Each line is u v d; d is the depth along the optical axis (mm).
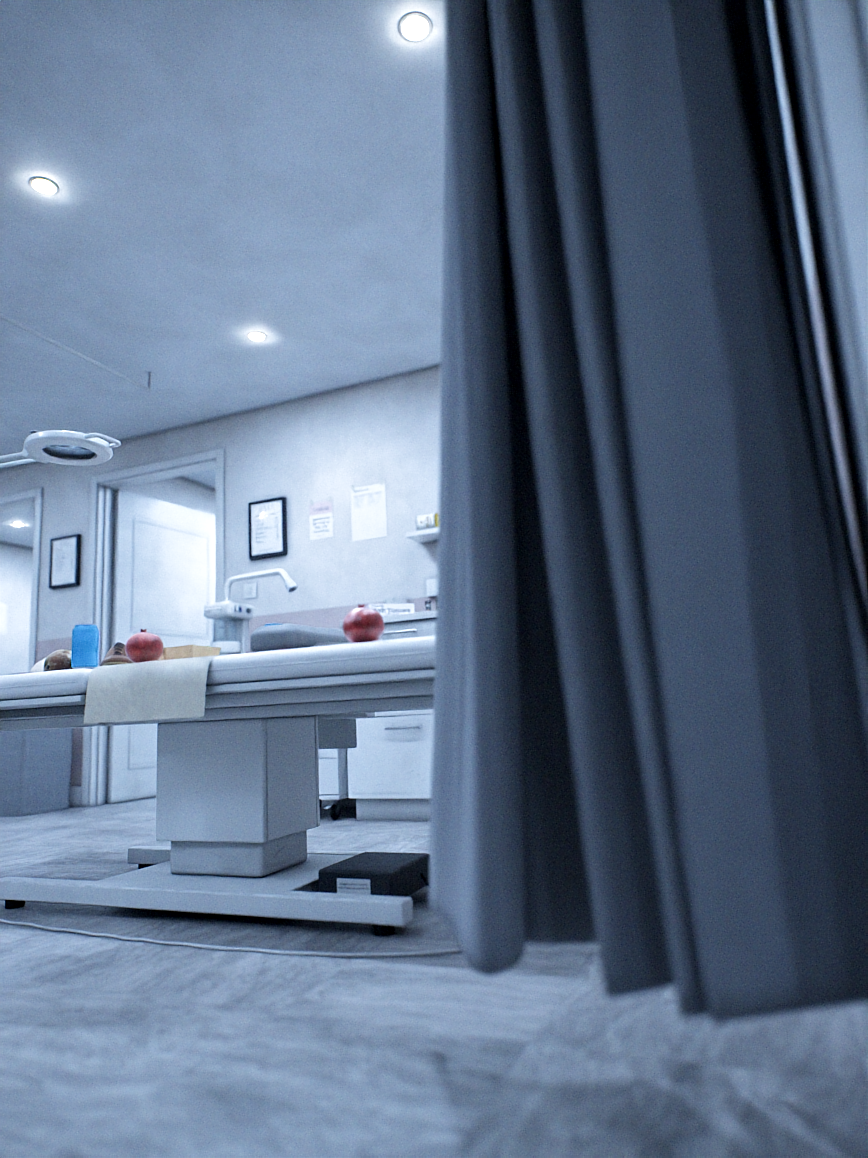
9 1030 1202
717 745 819
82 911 1966
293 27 2056
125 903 1882
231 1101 942
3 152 2446
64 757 4580
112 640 4902
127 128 2374
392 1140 838
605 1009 1167
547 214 1024
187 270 3132
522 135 1009
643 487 856
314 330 3668
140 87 2224
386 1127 865
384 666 1617
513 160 968
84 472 5045
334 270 3184
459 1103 909
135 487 5280
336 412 4318
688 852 785
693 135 988
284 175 2613
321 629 1965
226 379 4144
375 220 2875
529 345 933
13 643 7391
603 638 917
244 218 2826
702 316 937
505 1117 873
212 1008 1252
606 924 841
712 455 899
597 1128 841
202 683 1773
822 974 771
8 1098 978
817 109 835
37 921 1886
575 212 938
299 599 4237
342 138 2459
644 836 879
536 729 1048
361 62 2177
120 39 2066
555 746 1052
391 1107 908
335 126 2408
